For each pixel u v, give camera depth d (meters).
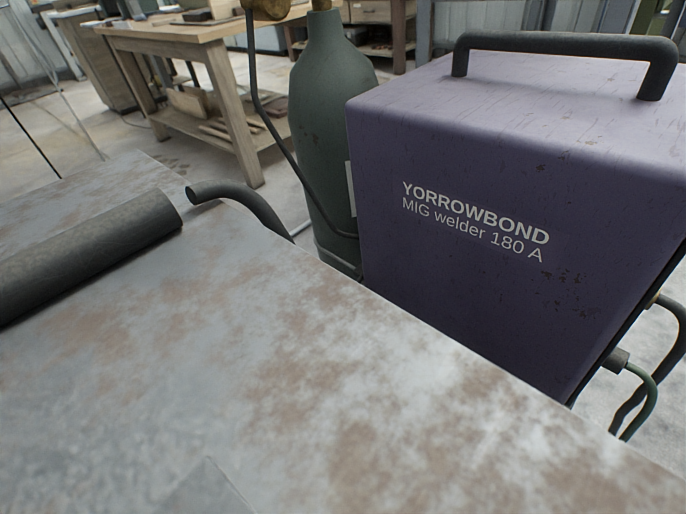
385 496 0.119
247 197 0.288
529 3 2.923
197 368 0.166
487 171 0.323
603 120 0.294
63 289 0.211
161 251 0.240
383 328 0.172
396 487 0.121
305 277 0.205
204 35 1.450
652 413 0.893
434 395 0.144
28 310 0.203
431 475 0.122
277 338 0.174
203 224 0.260
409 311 0.561
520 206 0.319
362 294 0.190
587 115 0.305
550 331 0.378
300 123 0.569
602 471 0.117
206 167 2.308
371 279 0.589
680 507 0.107
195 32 1.477
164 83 2.764
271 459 0.132
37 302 0.203
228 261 0.224
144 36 1.791
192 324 0.187
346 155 0.585
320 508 0.119
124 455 0.139
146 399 0.157
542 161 0.283
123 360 0.174
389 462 0.127
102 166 0.365
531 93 0.358
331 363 0.161
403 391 0.147
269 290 0.200
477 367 0.151
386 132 0.383
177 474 0.132
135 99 3.169
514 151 0.294
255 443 0.137
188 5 2.386
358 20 3.359
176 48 1.699
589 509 0.110
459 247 0.404
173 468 0.133
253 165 1.930
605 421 0.892
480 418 0.135
